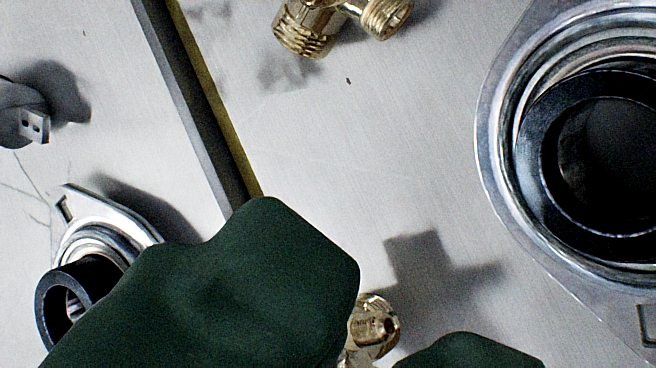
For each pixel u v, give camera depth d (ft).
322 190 0.855
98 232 1.016
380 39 0.733
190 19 0.939
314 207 0.865
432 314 0.792
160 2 1.026
